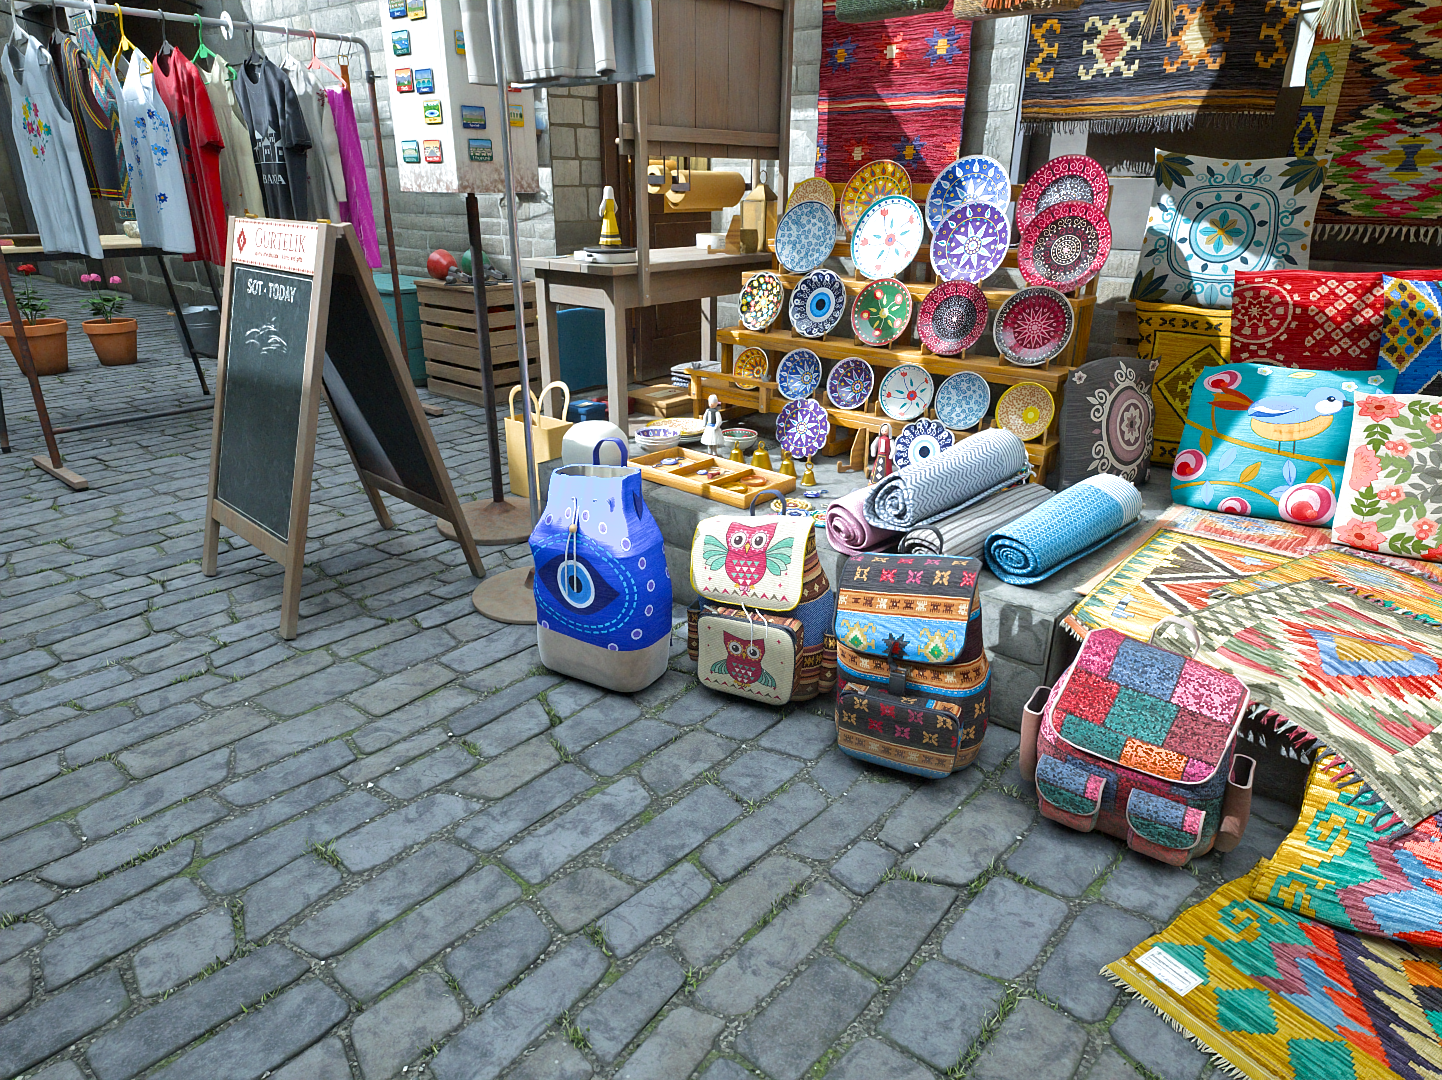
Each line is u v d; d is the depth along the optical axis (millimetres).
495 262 4503
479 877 1378
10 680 1908
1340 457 2008
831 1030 1134
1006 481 1975
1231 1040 1117
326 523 2794
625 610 1759
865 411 2460
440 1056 1097
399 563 2500
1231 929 1284
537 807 1534
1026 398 2232
